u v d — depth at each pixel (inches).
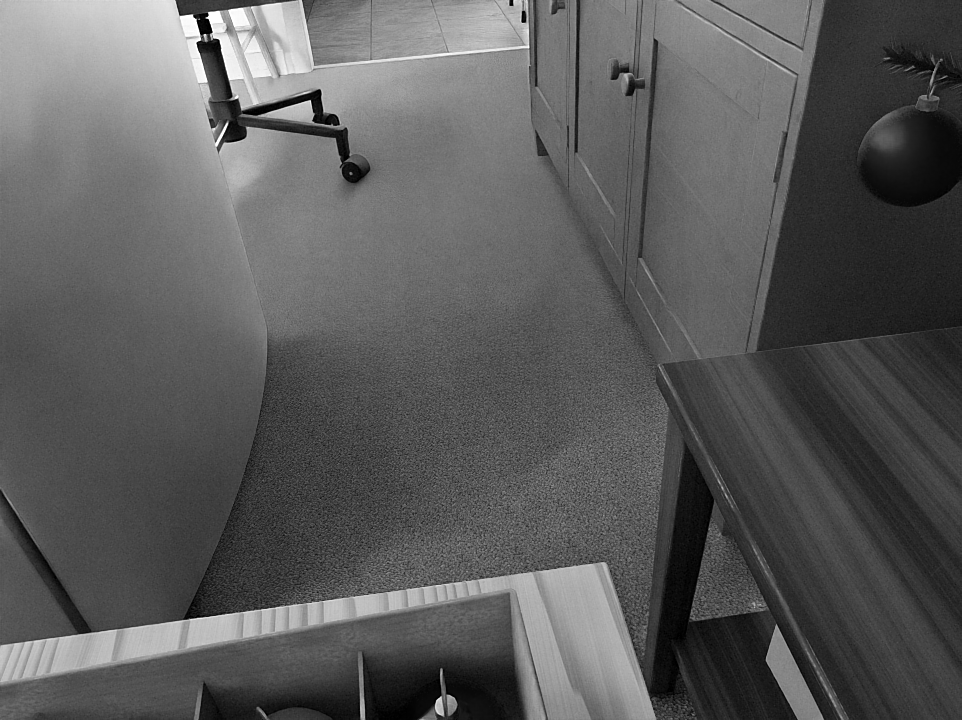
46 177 26.41
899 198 16.17
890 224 29.20
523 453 46.33
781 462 20.27
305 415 50.57
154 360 33.64
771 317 31.22
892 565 17.40
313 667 13.83
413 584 38.96
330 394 52.25
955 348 23.82
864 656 15.63
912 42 25.01
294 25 115.18
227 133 79.99
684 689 33.50
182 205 37.83
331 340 57.65
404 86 110.18
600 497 43.03
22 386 25.67
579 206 64.37
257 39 113.55
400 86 110.31
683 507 25.70
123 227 31.37
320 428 49.40
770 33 27.70
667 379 23.49
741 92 30.55
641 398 49.88
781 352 24.21
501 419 49.03
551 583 17.58
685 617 29.84
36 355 25.98
